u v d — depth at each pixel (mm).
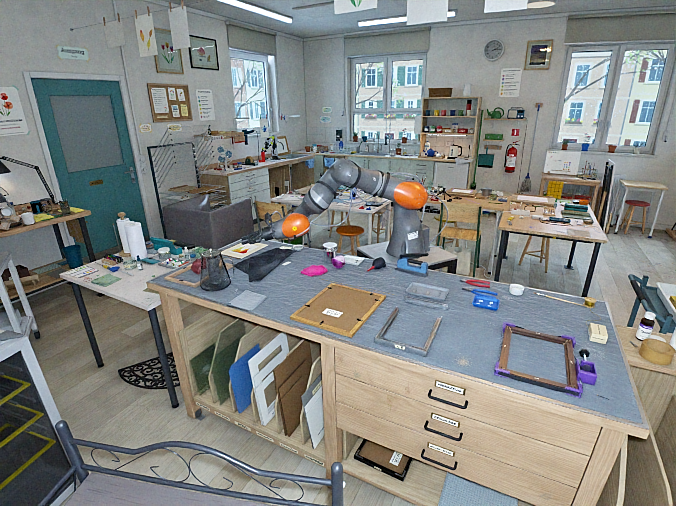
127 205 4304
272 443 1926
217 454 768
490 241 4822
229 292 1646
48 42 3291
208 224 3674
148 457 1838
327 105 7054
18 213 3214
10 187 3228
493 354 1204
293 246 2136
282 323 1405
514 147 5786
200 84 4947
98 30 3667
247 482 1715
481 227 5392
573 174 5311
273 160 5985
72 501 827
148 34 3001
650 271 3864
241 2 4348
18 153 3240
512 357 1187
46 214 3111
